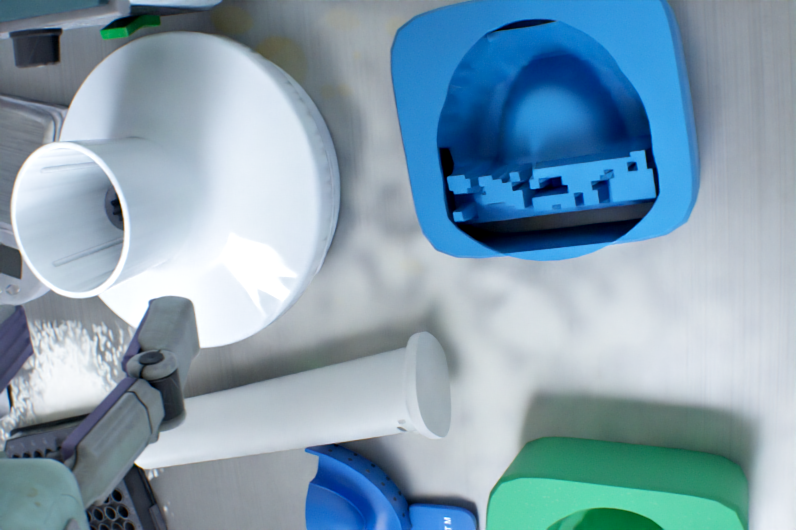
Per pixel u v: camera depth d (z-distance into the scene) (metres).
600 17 0.282
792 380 0.327
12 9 0.283
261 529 0.426
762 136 0.312
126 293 0.375
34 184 0.314
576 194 0.300
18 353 0.240
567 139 0.310
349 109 0.363
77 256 0.329
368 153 0.364
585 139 0.310
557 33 0.311
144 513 0.438
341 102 0.363
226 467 0.425
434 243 0.319
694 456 0.338
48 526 0.142
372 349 0.383
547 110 0.310
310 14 0.359
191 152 0.336
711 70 0.312
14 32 0.341
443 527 0.384
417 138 0.313
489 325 0.363
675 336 0.339
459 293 0.364
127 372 0.215
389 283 0.374
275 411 0.371
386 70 0.354
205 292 0.358
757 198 0.317
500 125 0.333
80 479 0.172
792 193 0.312
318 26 0.359
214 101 0.339
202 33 0.343
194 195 0.332
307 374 0.374
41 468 0.152
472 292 0.362
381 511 0.399
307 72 0.365
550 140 0.312
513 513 0.333
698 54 0.313
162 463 0.401
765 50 0.304
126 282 0.372
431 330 0.372
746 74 0.309
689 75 0.316
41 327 0.447
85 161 0.331
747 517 0.309
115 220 0.333
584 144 0.310
